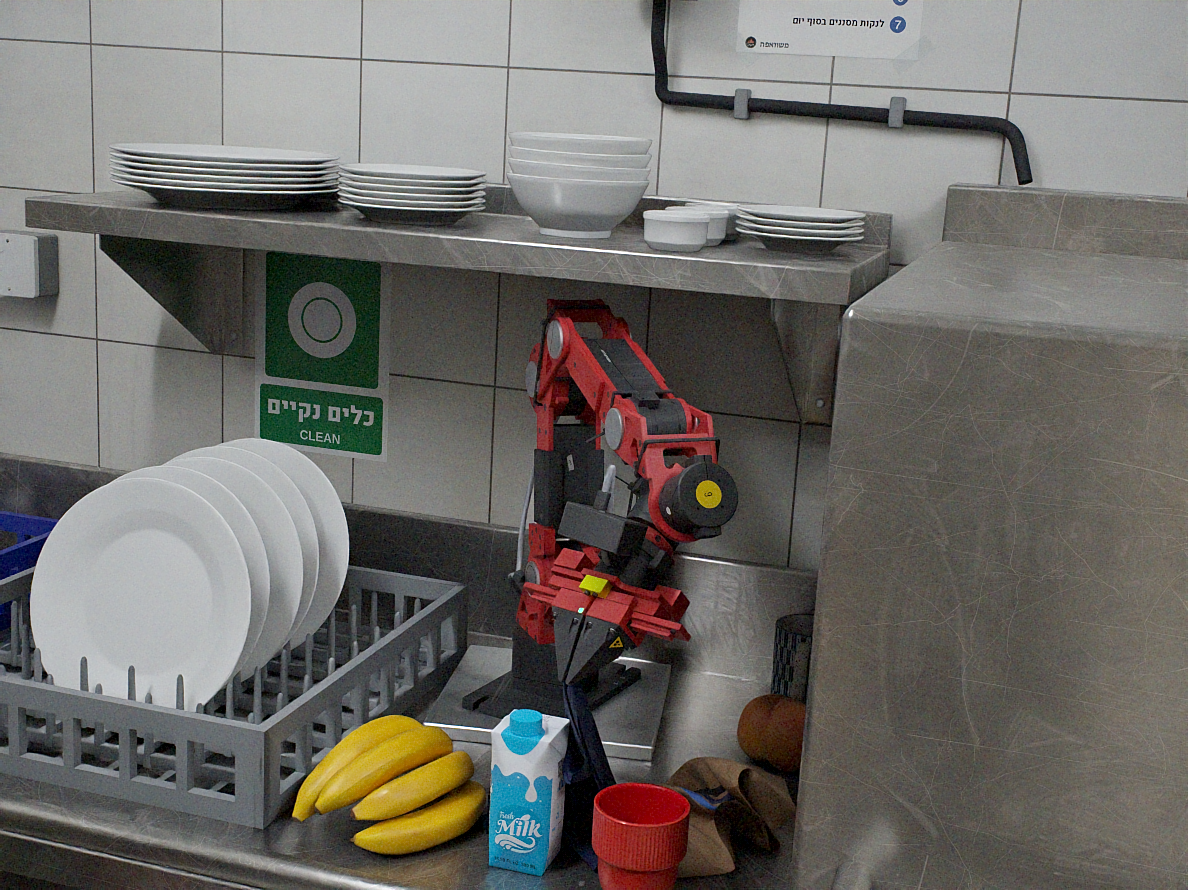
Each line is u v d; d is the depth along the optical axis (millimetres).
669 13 1809
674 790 1511
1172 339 991
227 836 1449
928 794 1098
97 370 2159
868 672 1094
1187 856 1050
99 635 1674
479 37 1888
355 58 1944
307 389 2060
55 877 1426
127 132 2068
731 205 1781
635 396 1491
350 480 2067
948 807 1096
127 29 2037
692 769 1526
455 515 2029
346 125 1966
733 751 1704
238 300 2054
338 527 1822
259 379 2080
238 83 2002
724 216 1659
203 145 1952
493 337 1961
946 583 1064
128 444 2167
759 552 1907
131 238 1844
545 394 1700
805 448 1862
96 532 1676
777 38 1775
